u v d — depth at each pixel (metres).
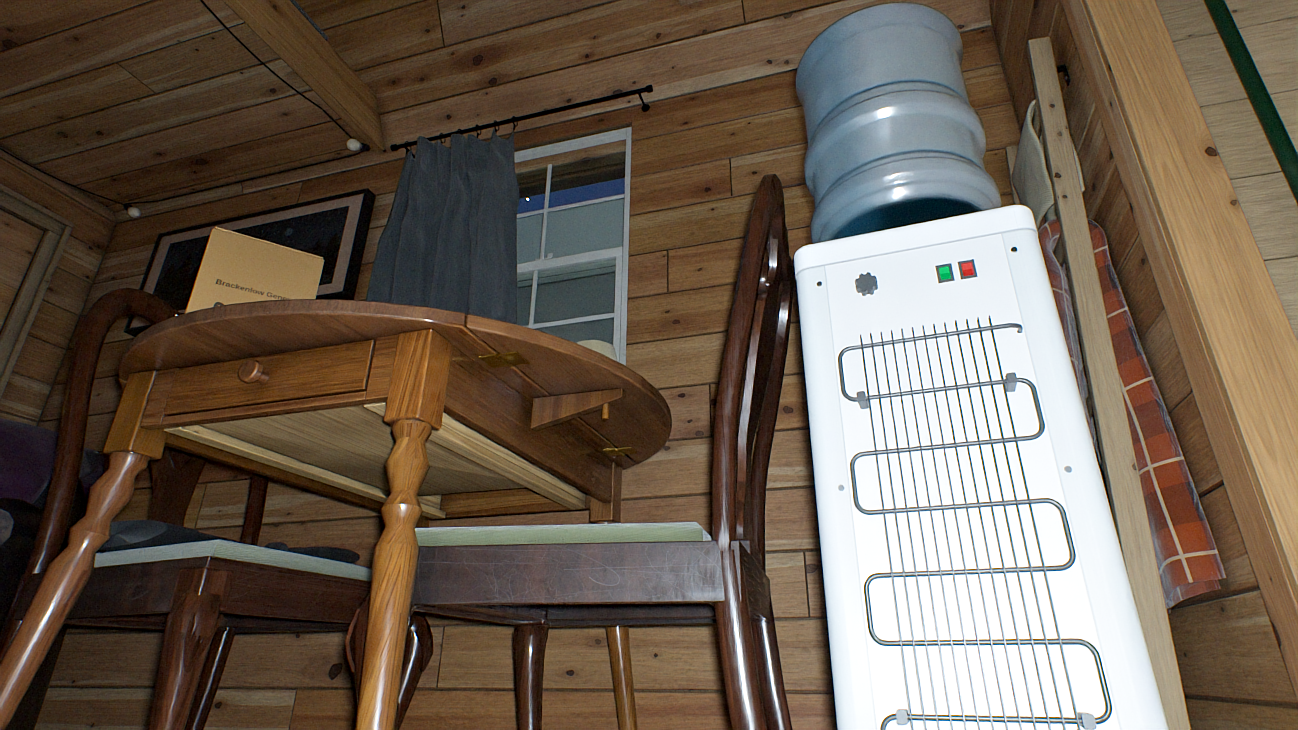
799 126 2.006
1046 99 1.379
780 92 2.076
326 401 0.916
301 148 2.464
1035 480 0.637
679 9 2.167
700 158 2.064
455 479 1.325
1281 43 1.086
